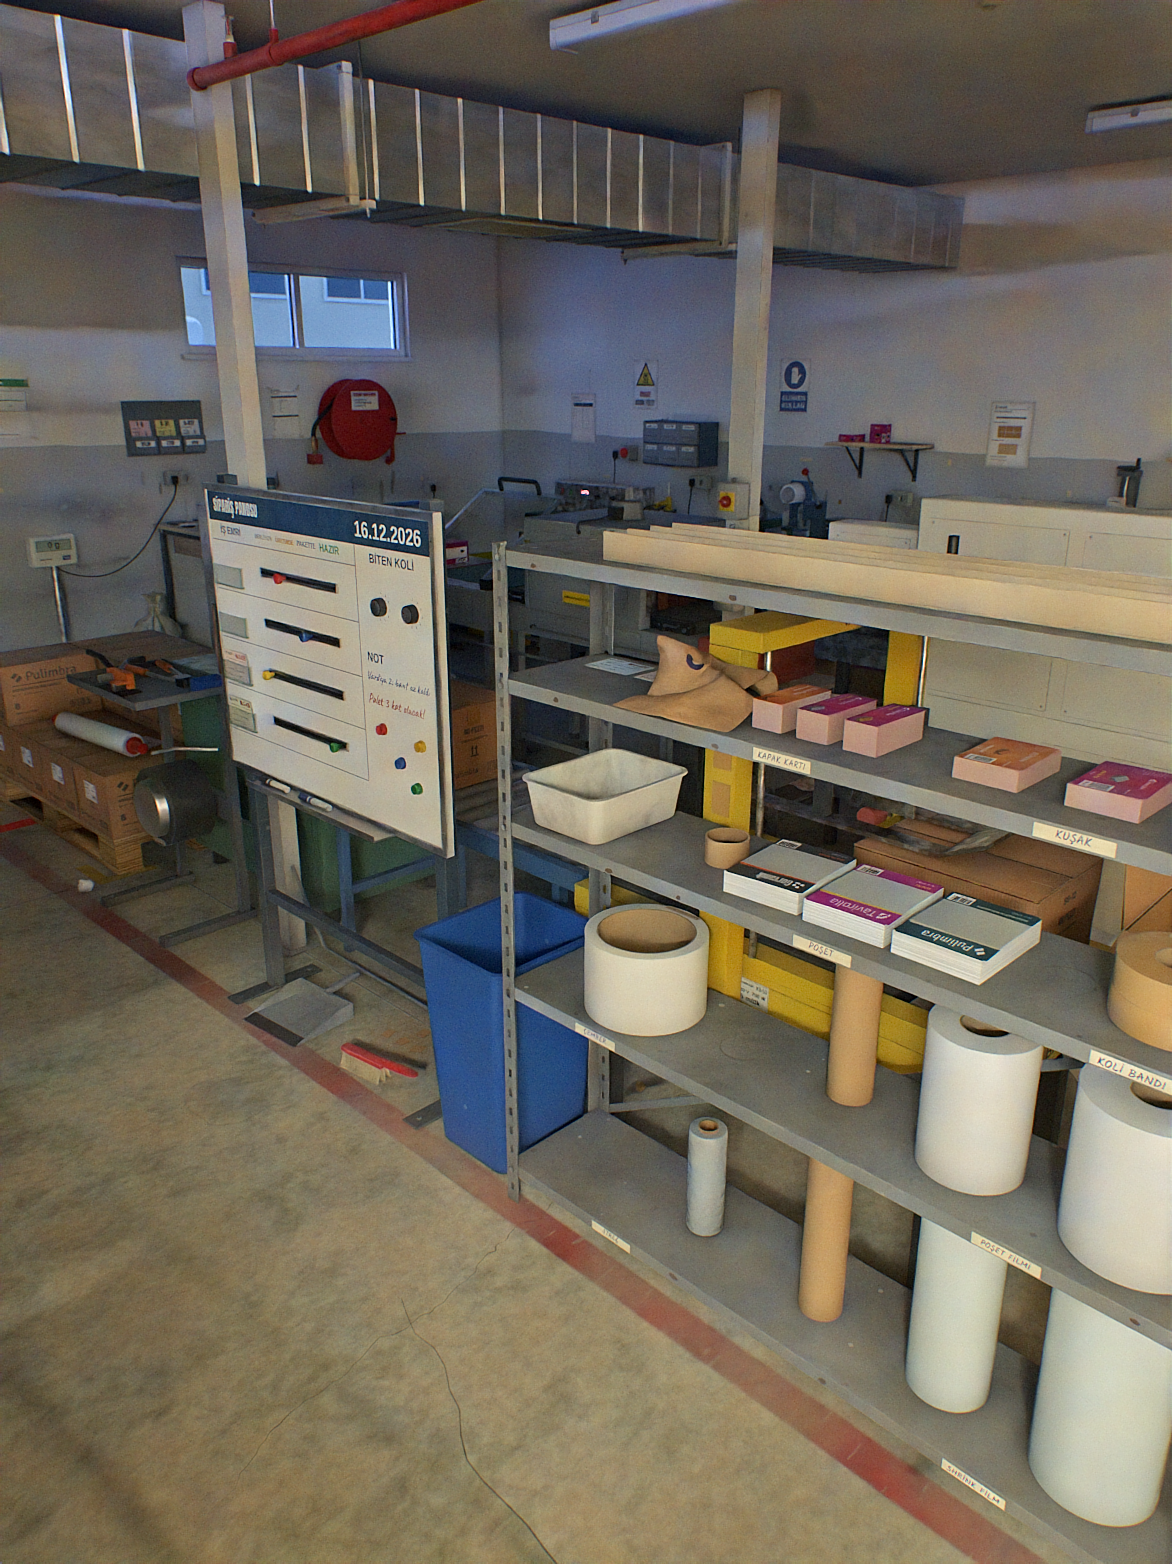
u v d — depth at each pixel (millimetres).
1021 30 3255
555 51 3463
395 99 3541
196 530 6628
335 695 2957
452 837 2779
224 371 3329
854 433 6576
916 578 1679
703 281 7045
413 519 2575
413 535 2587
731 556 1901
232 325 3245
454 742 3487
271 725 3230
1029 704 3730
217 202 3155
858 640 4371
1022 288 5757
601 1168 2676
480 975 2615
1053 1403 1870
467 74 3736
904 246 5582
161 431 6792
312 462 7477
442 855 2792
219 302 3263
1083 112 4290
